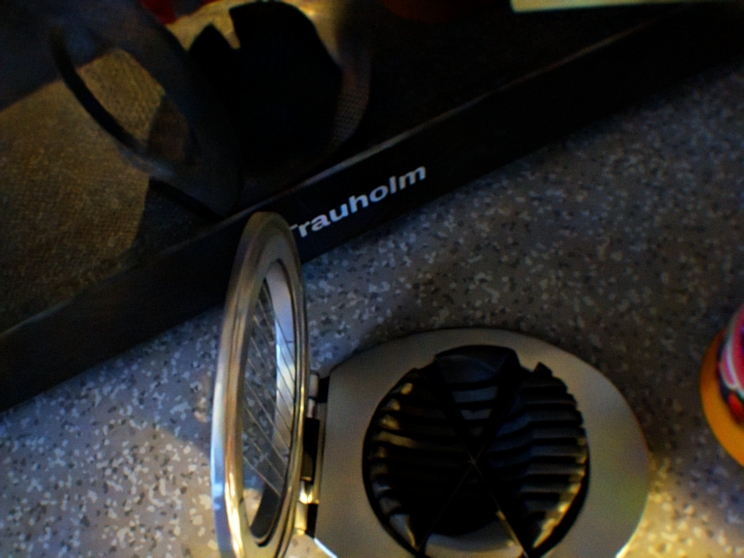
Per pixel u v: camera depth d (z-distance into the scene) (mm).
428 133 216
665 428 214
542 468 183
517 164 268
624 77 229
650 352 225
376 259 266
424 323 250
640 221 245
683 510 203
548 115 232
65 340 236
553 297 242
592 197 254
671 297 231
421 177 234
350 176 219
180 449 254
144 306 237
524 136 238
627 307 234
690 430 212
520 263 250
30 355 235
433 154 227
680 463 209
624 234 245
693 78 264
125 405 267
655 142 256
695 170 247
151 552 241
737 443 196
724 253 232
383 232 270
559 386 191
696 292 229
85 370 258
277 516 196
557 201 257
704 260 233
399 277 260
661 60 229
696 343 222
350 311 260
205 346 269
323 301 264
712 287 228
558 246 249
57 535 252
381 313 256
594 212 251
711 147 249
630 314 232
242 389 142
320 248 250
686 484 206
